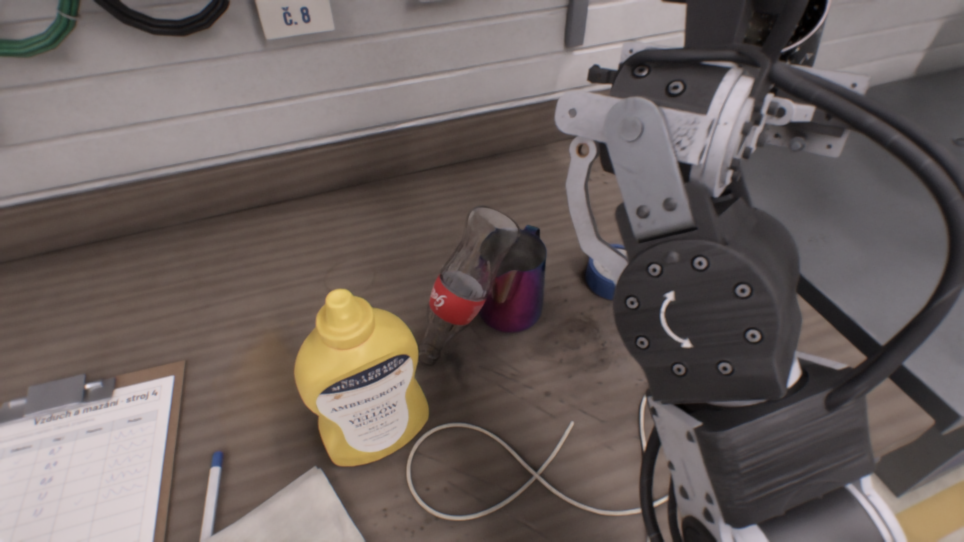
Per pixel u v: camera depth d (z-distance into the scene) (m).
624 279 0.226
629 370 0.544
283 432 0.497
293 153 0.708
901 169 0.866
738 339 0.206
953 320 0.641
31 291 0.626
